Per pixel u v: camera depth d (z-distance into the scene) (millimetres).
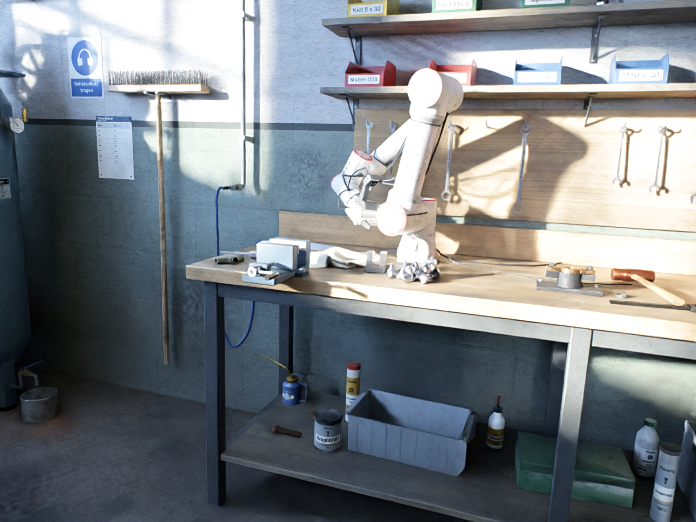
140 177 2570
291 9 2188
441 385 2255
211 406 1831
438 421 2018
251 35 2263
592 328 1351
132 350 2770
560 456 1471
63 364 2946
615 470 1681
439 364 2242
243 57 2240
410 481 1750
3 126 2370
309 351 2433
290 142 2289
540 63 1903
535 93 1800
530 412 2152
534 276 1743
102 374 2866
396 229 1767
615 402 2040
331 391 2431
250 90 2308
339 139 2216
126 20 2447
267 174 2349
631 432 2039
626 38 1826
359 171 1916
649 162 1853
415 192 1753
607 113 1869
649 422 1808
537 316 1388
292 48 2215
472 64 1843
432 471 1810
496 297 1451
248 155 2364
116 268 2712
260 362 2529
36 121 2716
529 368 2123
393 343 2293
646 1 1624
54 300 2887
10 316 2477
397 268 1791
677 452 1546
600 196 1920
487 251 2069
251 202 2399
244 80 2261
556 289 1538
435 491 1702
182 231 2545
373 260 1900
